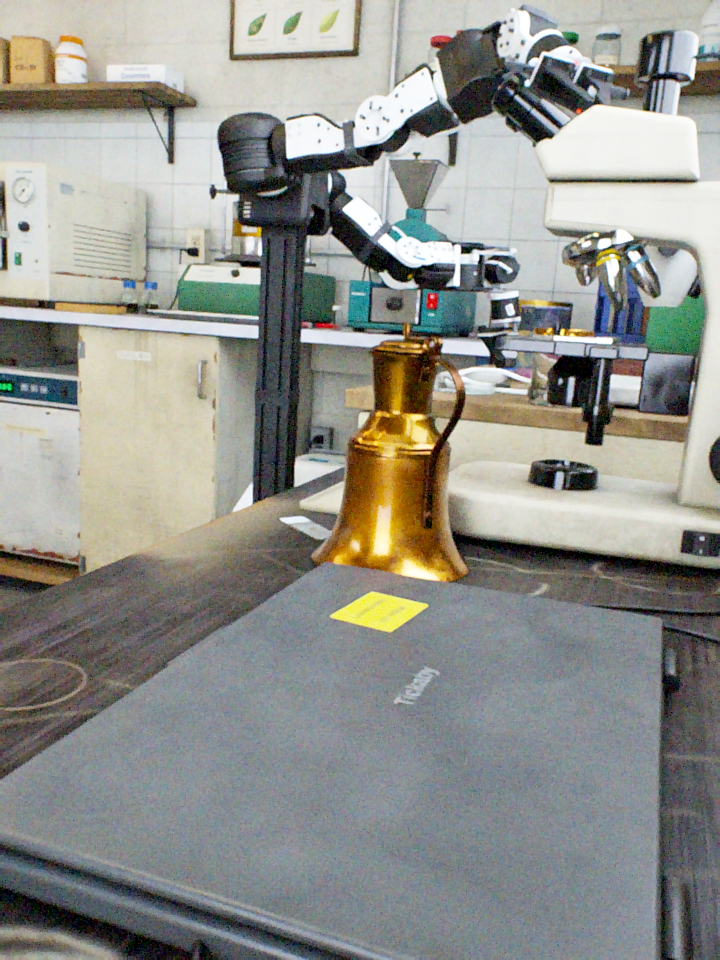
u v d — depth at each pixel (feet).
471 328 8.078
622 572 2.311
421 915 0.827
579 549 2.399
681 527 2.309
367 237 4.959
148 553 2.207
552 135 2.361
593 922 0.834
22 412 8.496
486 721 1.230
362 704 1.258
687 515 2.323
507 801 1.030
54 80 9.930
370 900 0.843
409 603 1.708
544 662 1.458
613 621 1.686
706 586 2.234
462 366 8.709
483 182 8.450
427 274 5.093
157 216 9.748
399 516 2.100
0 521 8.827
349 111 8.810
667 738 1.386
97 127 9.820
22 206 8.213
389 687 1.321
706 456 2.394
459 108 3.599
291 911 0.821
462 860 0.913
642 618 1.715
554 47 3.254
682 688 1.584
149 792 1.002
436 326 7.012
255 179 4.011
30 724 1.301
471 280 5.211
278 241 4.599
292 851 0.910
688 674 1.651
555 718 1.254
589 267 2.504
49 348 10.398
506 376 4.816
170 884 0.851
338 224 5.032
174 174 9.587
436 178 7.193
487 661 1.446
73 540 8.547
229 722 1.179
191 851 0.900
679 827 1.141
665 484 2.770
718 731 1.423
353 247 5.076
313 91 8.905
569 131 2.345
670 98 2.356
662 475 3.253
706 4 7.576
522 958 0.781
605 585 2.184
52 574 8.561
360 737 1.160
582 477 2.561
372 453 2.090
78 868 0.884
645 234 2.359
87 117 9.864
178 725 1.162
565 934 0.815
